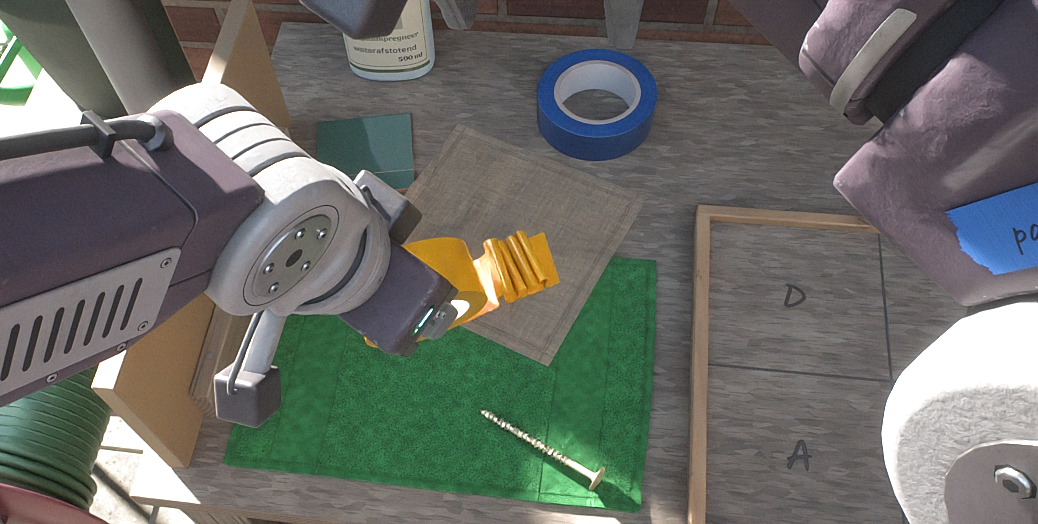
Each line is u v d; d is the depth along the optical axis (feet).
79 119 5.573
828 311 2.586
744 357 2.537
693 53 3.139
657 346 2.616
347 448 2.519
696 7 3.053
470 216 2.874
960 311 2.557
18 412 4.394
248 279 1.030
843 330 2.554
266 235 0.988
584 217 2.842
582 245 2.786
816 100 3.002
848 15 0.436
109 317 0.889
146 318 0.952
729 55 3.123
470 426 2.524
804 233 2.715
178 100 1.021
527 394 2.558
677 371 2.574
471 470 2.463
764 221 2.722
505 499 2.432
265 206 0.984
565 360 2.600
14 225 0.767
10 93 6.395
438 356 2.635
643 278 2.710
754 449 2.408
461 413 2.545
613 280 2.715
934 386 0.502
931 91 0.424
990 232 0.463
